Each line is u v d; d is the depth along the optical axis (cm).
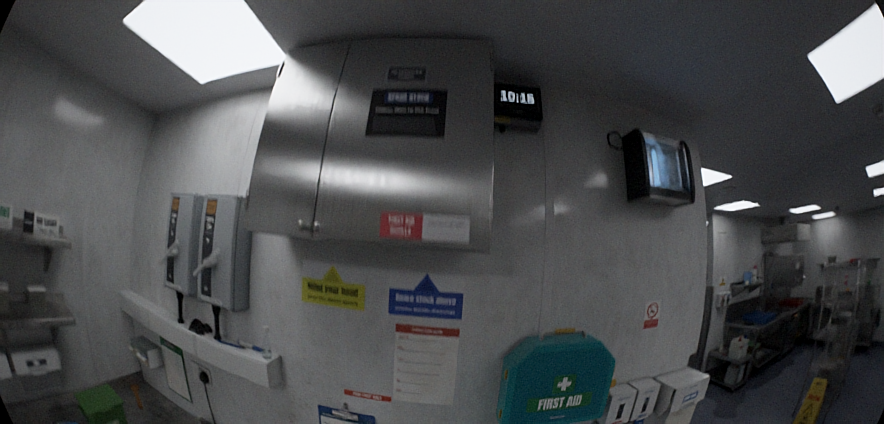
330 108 68.3
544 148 92.0
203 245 76.9
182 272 75.5
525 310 84.9
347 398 80.7
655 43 57.5
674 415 63.4
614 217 88.7
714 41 44.7
